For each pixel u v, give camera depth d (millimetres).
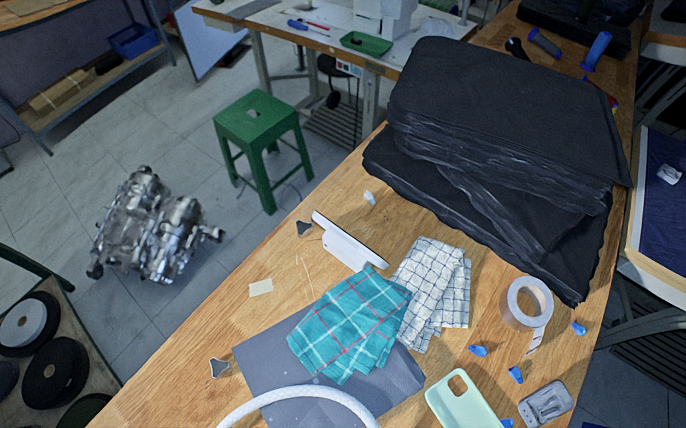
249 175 1701
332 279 570
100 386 949
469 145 514
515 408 432
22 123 1635
